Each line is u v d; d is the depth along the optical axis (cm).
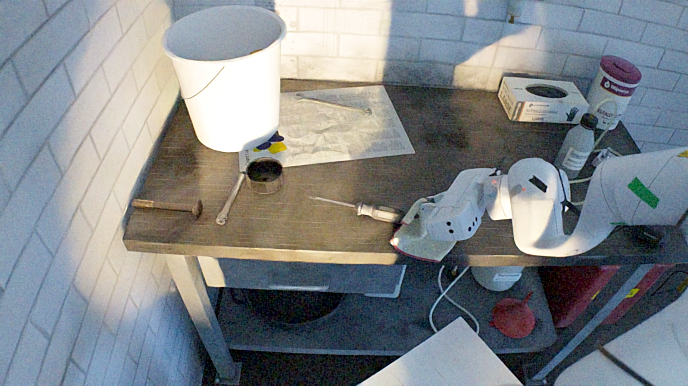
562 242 55.8
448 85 130.3
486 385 69.1
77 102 70.2
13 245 54.0
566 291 159.3
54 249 64.8
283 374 157.2
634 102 131.3
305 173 102.0
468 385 69.2
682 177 38.2
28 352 56.0
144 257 103.2
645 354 29.9
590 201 49.9
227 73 88.3
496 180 73.3
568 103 116.7
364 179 101.6
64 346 66.4
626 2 106.9
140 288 100.7
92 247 77.7
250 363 159.3
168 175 99.6
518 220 62.9
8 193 52.8
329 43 121.1
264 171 100.3
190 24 100.6
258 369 157.9
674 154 40.4
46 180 62.3
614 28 113.1
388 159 106.6
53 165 64.1
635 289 148.7
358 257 88.6
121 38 84.6
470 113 121.5
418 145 110.7
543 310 156.9
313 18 115.7
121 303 90.0
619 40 115.7
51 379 61.4
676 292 184.7
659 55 117.8
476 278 163.8
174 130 110.8
